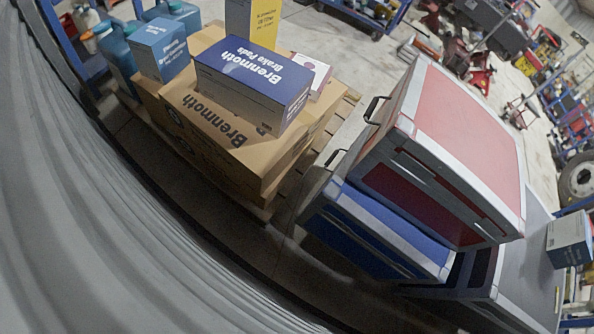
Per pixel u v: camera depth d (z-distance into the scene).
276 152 0.576
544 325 0.330
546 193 1.617
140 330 0.074
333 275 0.910
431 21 2.327
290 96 0.481
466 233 0.410
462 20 1.544
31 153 0.090
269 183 0.669
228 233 0.901
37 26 0.347
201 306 0.157
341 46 1.619
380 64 1.624
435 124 0.349
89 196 0.161
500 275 0.381
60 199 0.094
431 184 0.367
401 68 1.679
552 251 0.427
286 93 0.483
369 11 1.835
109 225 0.157
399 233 0.488
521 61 1.343
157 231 0.307
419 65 0.425
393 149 0.360
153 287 0.139
